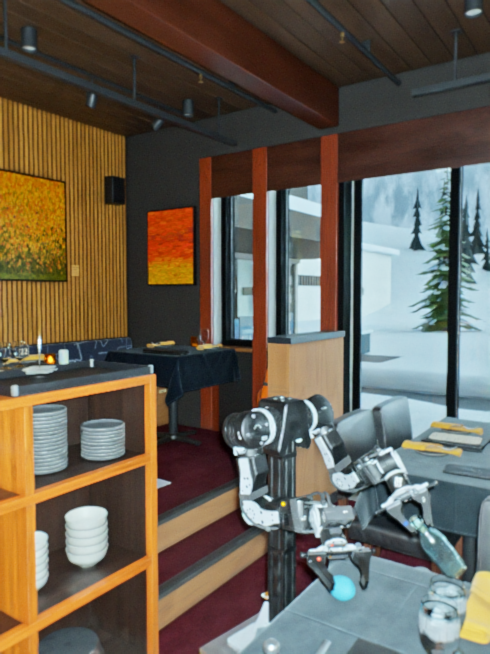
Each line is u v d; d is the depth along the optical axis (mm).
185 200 4960
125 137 5351
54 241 4654
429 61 3623
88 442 2045
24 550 1710
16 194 4350
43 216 4558
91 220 5024
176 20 2594
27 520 1698
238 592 2870
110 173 5192
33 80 3931
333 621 1344
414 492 1426
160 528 2948
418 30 3197
